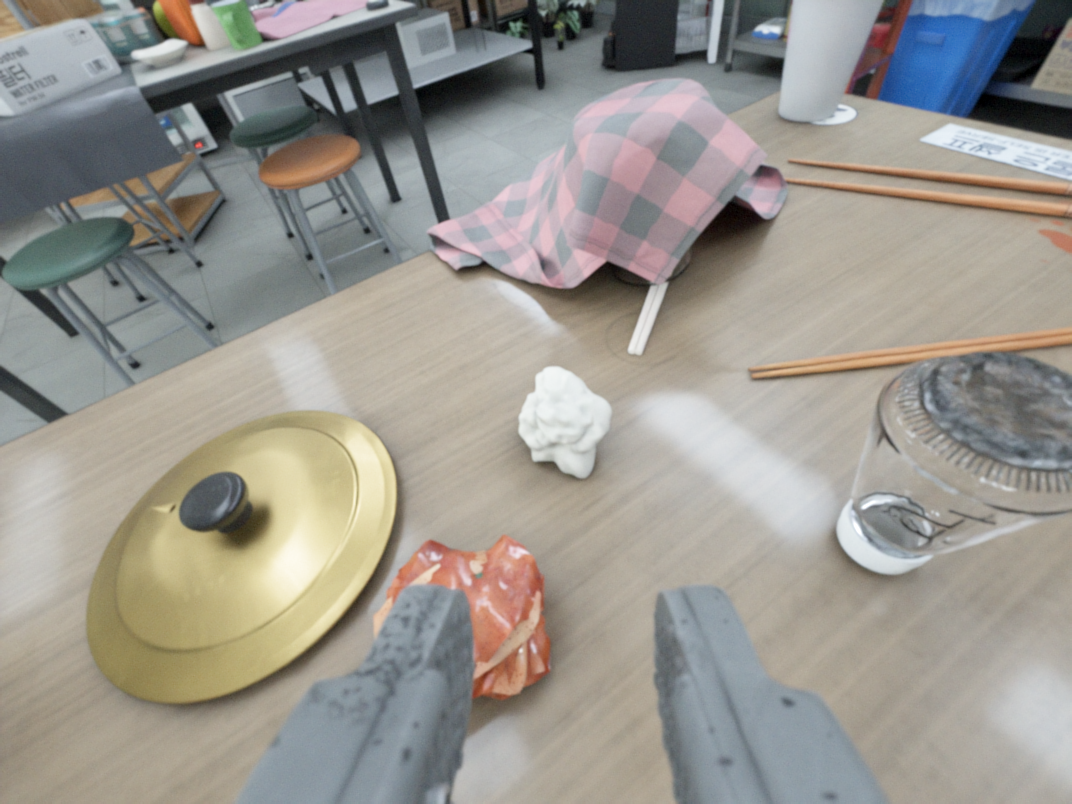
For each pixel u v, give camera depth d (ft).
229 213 8.015
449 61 9.389
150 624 0.755
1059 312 0.979
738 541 0.768
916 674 0.623
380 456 0.942
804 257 1.209
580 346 1.113
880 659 0.639
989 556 0.702
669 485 0.849
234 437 1.018
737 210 1.391
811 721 0.168
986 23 5.087
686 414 0.944
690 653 0.206
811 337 1.030
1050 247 1.107
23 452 1.145
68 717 0.737
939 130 1.521
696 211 0.987
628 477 0.871
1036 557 0.692
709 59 9.381
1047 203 1.172
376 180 8.048
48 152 3.572
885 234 1.223
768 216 1.288
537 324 1.185
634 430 0.937
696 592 0.247
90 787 0.672
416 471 0.946
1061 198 1.217
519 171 7.499
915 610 0.670
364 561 0.800
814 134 1.627
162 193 6.922
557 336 1.146
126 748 0.697
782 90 1.695
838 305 1.081
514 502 0.871
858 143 1.545
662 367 1.034
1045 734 0.568
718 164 0.905
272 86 10.175
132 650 0.747
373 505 0.863
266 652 0.722
